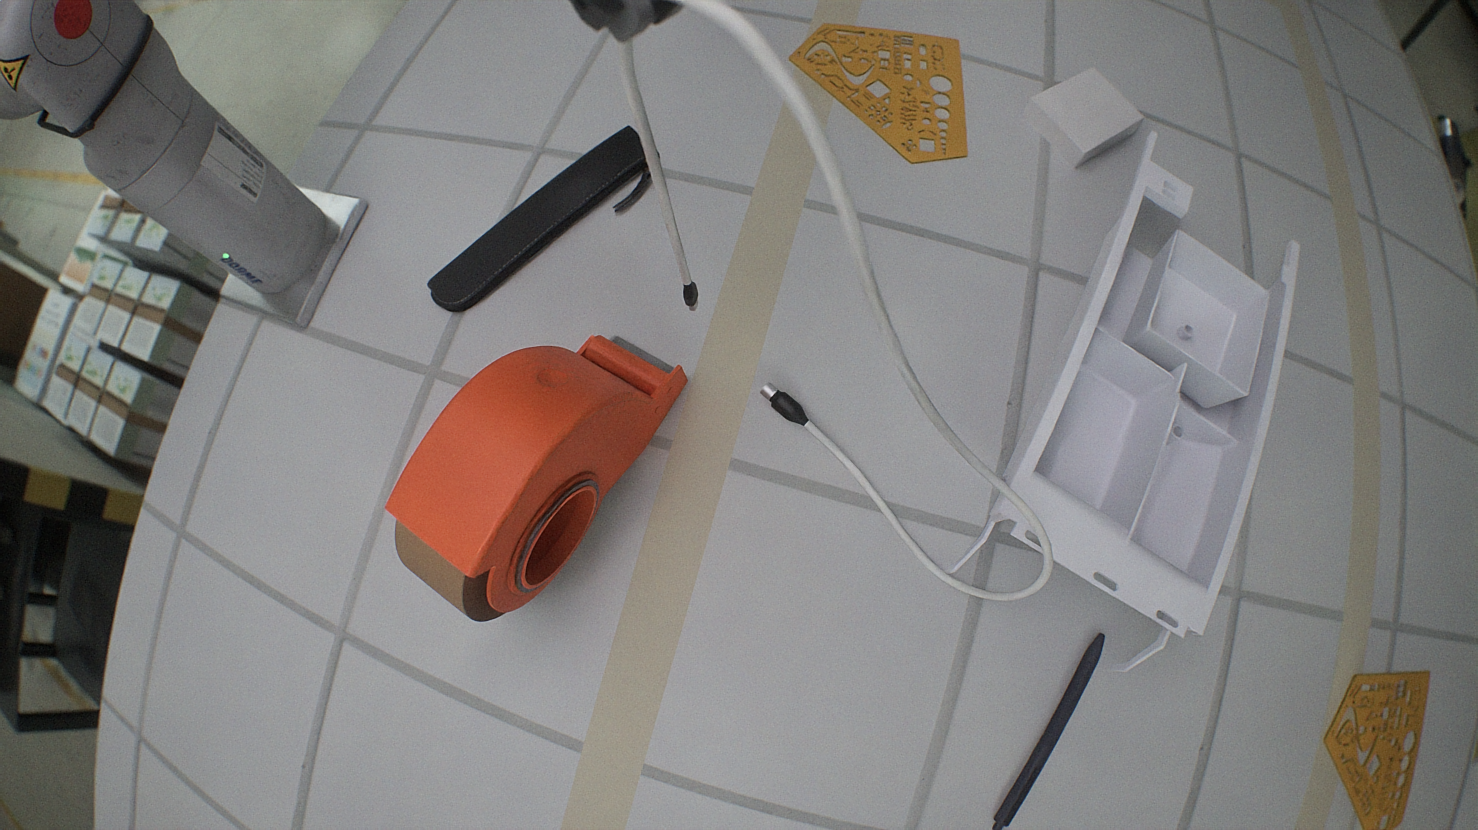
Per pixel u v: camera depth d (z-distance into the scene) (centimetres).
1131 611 35.4
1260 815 29.9
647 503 38.8
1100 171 45.5
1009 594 33.4
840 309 42.3
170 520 39.1
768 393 39.5
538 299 43.4
